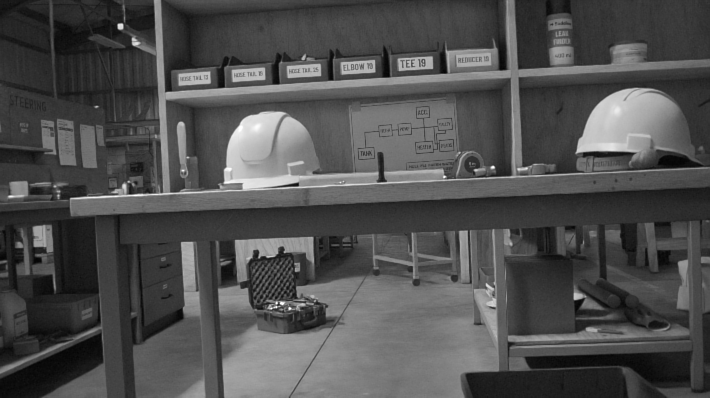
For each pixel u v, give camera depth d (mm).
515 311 2929
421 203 1269
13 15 15430
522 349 2787
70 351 4042
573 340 2801
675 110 1365
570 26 1708
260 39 1939
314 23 1923
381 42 1905
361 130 1917
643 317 2945
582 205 1240
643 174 1183
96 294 3804
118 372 1327
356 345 3886
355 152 1921
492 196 1211
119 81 17027
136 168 13648
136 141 13704
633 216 1231
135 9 16823
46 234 9919
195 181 1563
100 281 1325
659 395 1441
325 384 3135
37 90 16137
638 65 1630
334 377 3246
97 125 4922
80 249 4284
